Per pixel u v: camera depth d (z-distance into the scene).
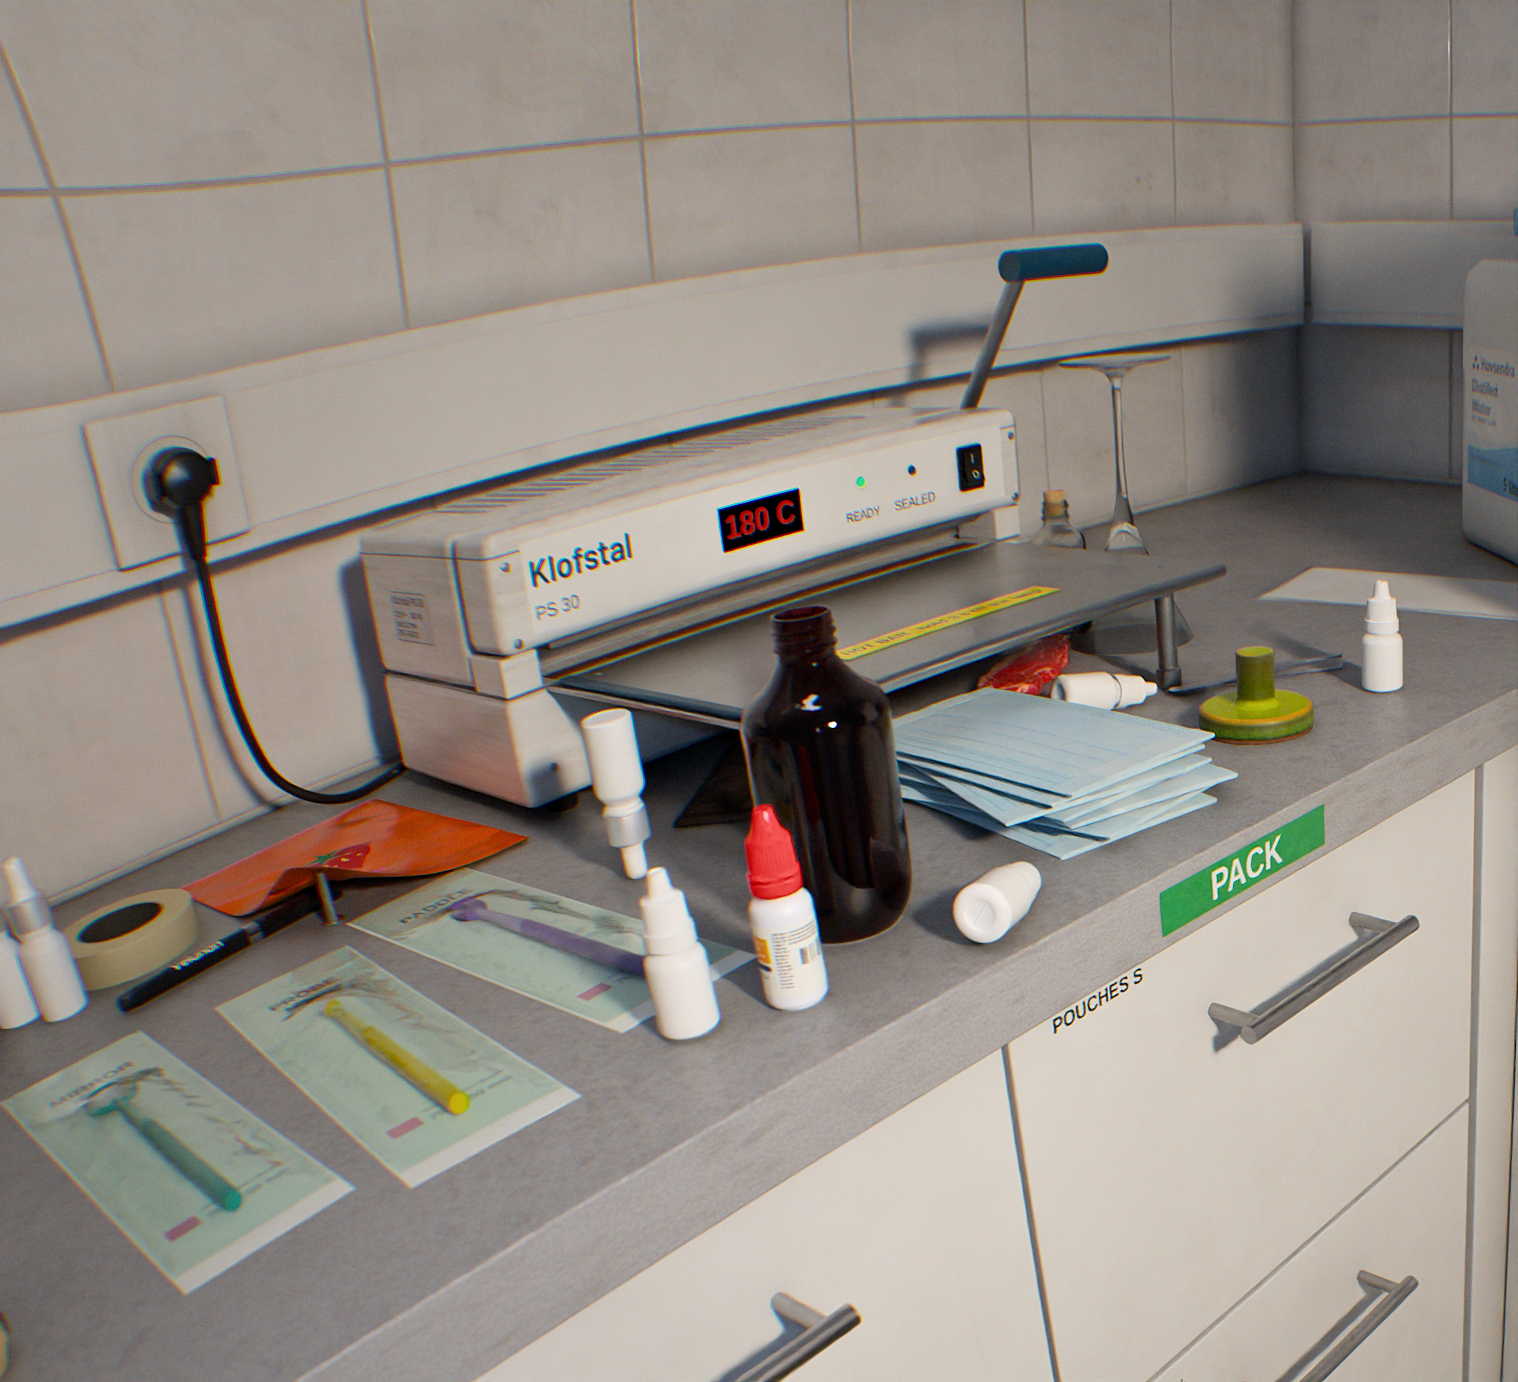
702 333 0.979
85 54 0.624
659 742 0.838
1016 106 1.195
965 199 1.188
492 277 0.869
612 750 0.672
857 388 1.113
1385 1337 1.075
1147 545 1.349
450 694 0.785
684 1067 0.557
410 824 0.801
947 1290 0.680
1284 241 1.479
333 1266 0.447
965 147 1.167
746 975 0.622
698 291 0.965
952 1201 0.668
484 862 0.747
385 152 0.773
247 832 0.819
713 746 0.892
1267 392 1.605
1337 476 1.662
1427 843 0.941
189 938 0.672
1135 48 1.281
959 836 0.748
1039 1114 0.704
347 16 0.720
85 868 0.752
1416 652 1.017
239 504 0.732
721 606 0.897
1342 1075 0.929
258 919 0.671
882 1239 0.637
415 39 0.759
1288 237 1.482
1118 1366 0.809
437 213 0.818
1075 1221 0.747
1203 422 1.535
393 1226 0.467
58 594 0.664
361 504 0.809
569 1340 0.509
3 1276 0.433
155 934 0.647
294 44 0.702
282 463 0.754
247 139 0.700
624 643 0.833
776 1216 0.583
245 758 0.829
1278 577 1.220
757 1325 0.587
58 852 0.735
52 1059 0.572
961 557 0.975
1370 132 1.462
